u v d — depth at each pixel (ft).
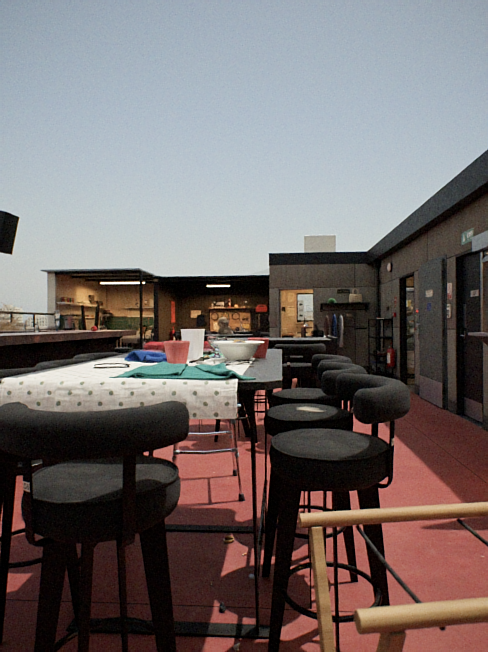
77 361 8.648
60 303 36.215
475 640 5.648
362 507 5.178
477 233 17.100
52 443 3.278
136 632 5.794
